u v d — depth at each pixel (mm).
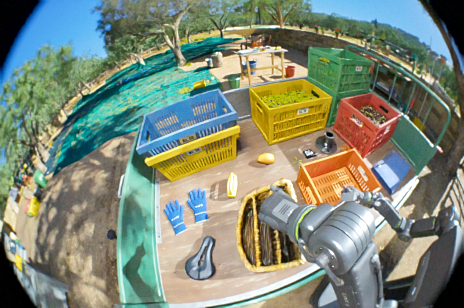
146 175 933
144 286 446
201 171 1043
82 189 1929
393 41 13322
